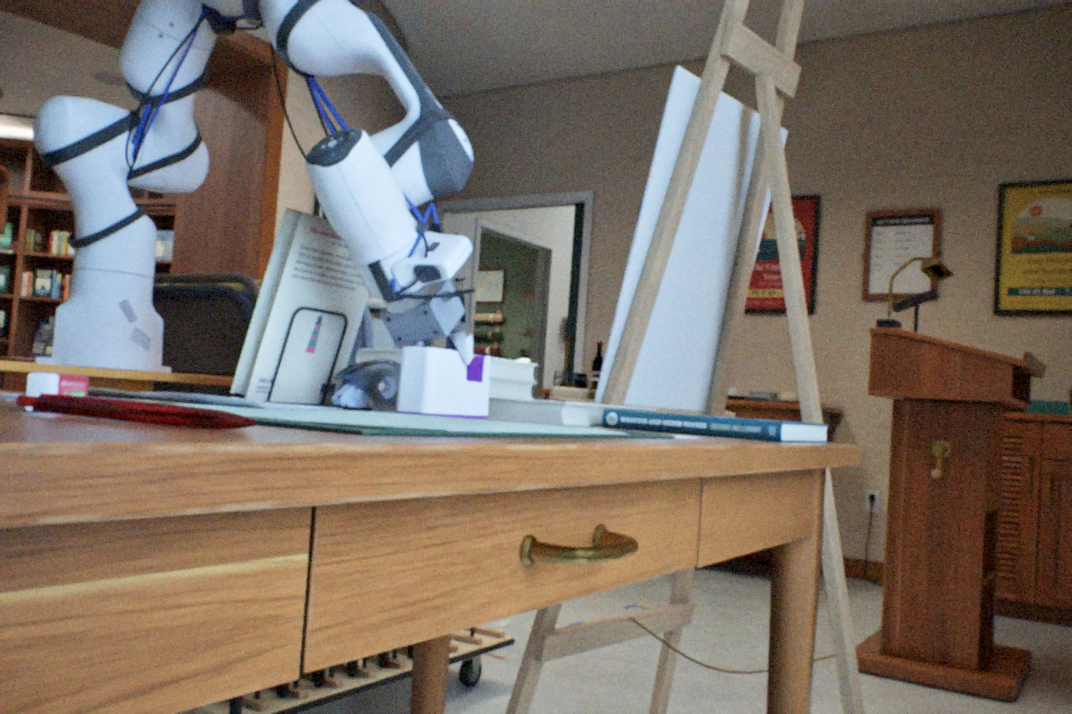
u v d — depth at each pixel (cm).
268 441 40.5
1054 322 442.3
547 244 773.1
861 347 488.7
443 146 108.0
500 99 626.8
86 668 36.6
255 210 409.2
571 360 586.2
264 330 113.8
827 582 155.9
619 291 567.4
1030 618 401.5
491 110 630.1
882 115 492.3
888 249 484.3
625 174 571.5
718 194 179.0
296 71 120.1
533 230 757.2
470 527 57.5
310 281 116.3
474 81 617.6
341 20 114.2
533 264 1064.4
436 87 634.8
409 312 109.4
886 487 476.7
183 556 40.2
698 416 112.4
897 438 305.0
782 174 168.9
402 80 112.2
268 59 408.8
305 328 118.2
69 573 35.9
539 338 778.8
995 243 458.5
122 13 363.3
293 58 117.1
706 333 187.6
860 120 498.2
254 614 43.5
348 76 467.7
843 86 504.5
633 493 76.1
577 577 68.8
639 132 568.7
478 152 633.2
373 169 101.3
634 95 572.5
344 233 103.7
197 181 147.1
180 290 189.7
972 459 292.7
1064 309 439.5
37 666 34.9
